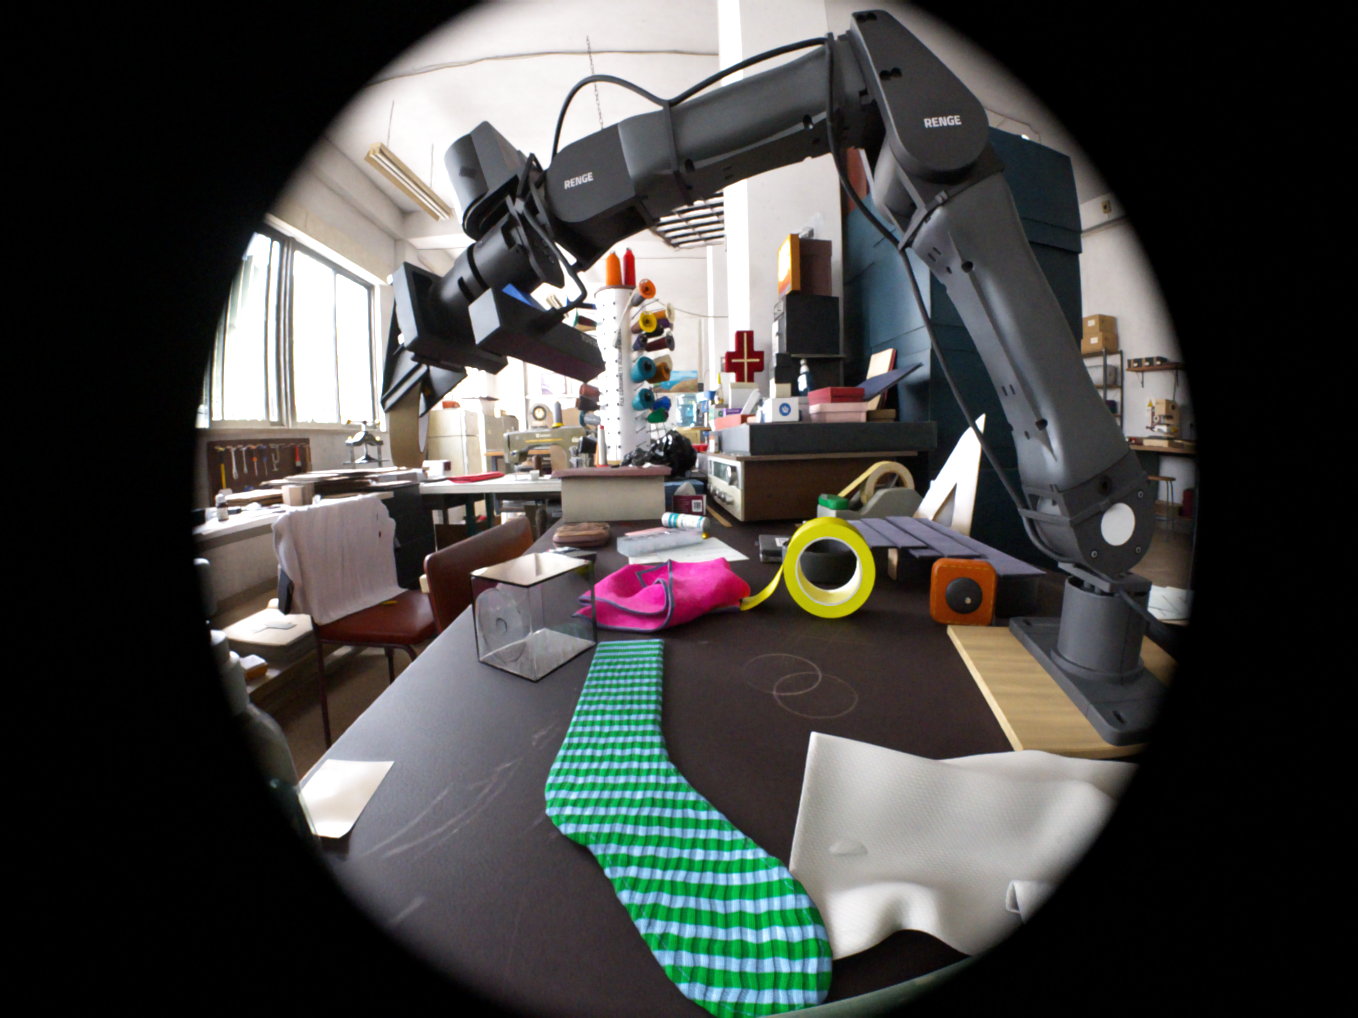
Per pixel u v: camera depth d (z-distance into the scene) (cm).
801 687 33.6
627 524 103.1
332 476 188.7
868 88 25.6
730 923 15.7
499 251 32.3
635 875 17.9
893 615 46.5
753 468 94.9
